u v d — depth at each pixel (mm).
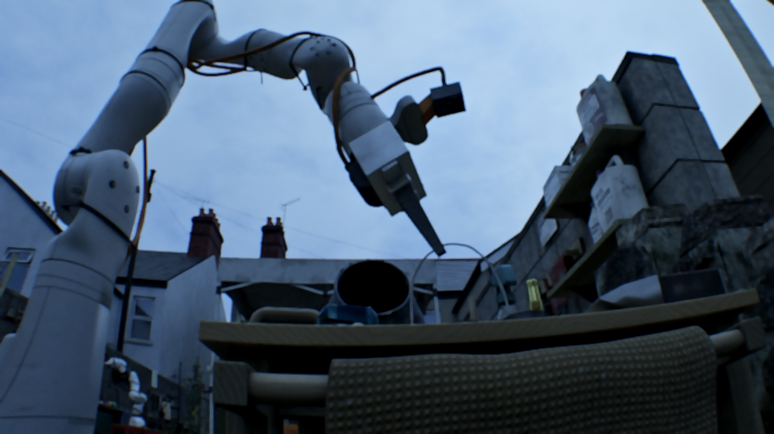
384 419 261
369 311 565
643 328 405
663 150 1402
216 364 267
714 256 657
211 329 333
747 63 509
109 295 413
